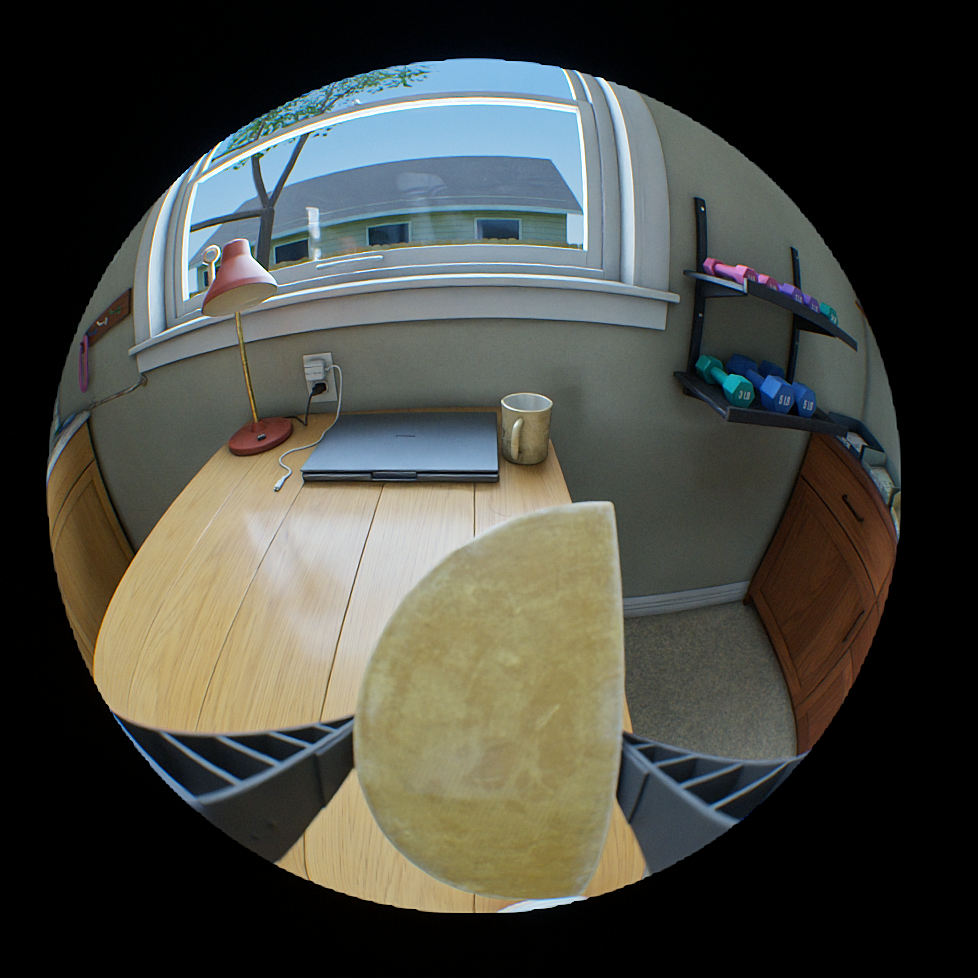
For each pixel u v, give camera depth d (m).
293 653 0.356
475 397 0.861
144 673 0.282
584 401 0.863
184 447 0.914
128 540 1.140
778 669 0.949
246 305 0.545
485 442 0.673
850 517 0.648
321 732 0.082
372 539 0.510
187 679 0.300
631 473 0.966
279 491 0.605
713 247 0.631
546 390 0.850
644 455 0.937
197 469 0.955
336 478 0.620
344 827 0.202
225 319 0.701
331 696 0.319
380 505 0.572
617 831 0.193
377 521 0.541
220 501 0.582
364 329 0.772
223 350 0.772
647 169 0.536
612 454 0.936
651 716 0.937
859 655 0.417
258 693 0.308
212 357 0.779
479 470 0.603
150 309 0.672
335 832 0.195
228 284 0.424
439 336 0.785
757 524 1.071
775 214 0.510
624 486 0.987
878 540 0.478
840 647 0.572
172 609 0.379
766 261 0.617
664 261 0.660
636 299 0.714
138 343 0.706
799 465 0.942
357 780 0.247
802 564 0.889
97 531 0.889
